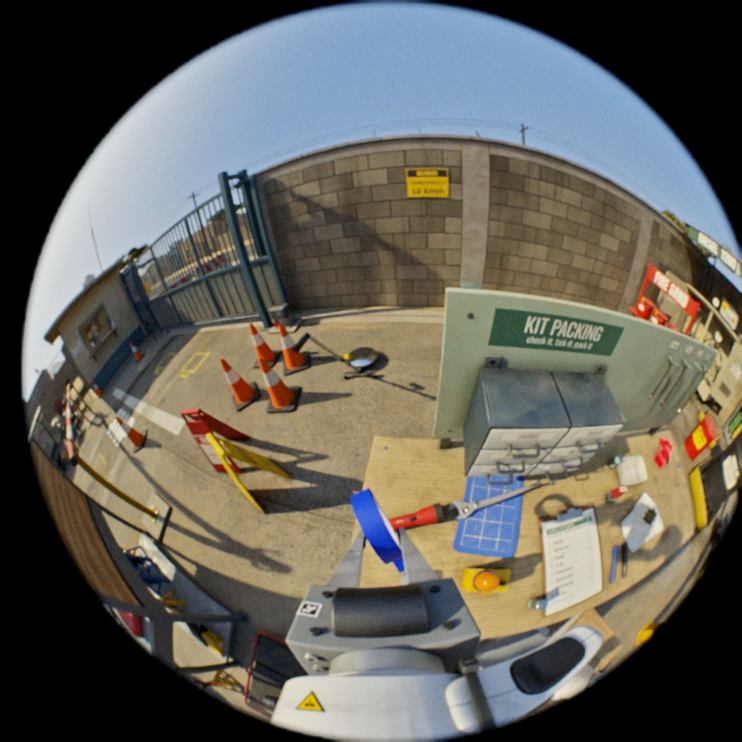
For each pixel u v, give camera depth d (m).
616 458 0.482
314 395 1.979
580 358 0.354
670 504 0.274
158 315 3.381
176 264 2.496
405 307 2.998
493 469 0.420
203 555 0.879
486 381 0.385
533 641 0.353
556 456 0.364
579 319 0.301
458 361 0.414
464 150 1.512
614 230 1.529
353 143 1.576
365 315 2.914
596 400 0.319
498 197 1.814
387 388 1.977
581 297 2.341
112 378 2.791
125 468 1.237
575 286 2.267
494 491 0.561
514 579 0.363
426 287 2.768
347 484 1.379
